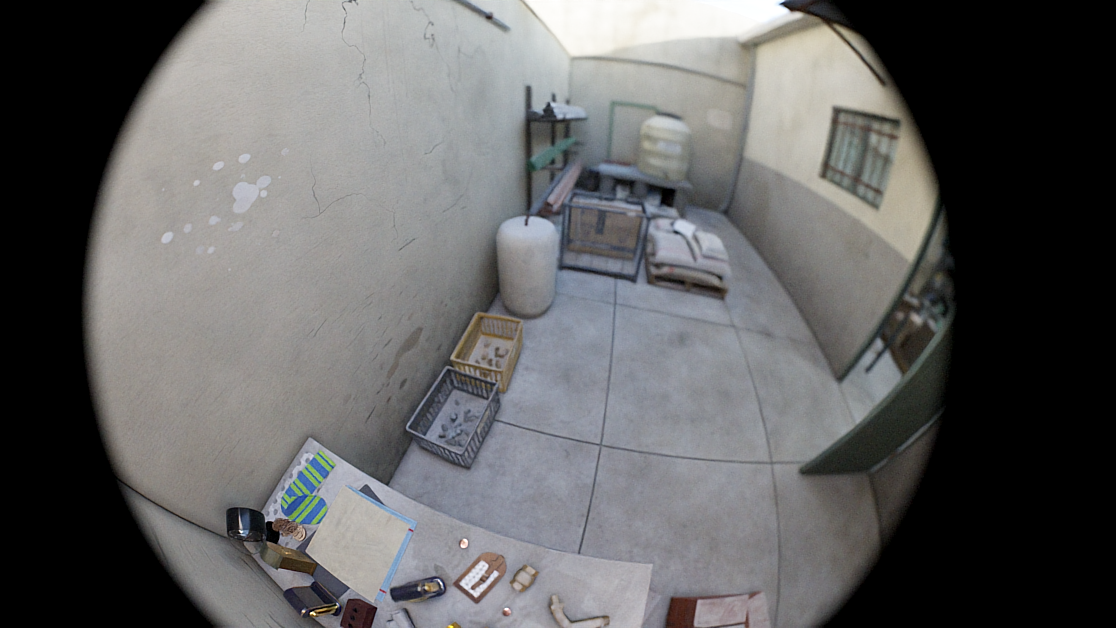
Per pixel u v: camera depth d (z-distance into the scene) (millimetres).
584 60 3259
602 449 1232
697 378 1511
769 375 1449
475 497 1067
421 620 325
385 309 970
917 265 527
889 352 1316
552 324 1936
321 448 625
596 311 2033
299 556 351
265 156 402
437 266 1277
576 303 2109
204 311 338
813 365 1442
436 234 1213
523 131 2039
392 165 833
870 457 604
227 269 383
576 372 1611
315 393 680
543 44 2012
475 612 353
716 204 3990
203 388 334
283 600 253
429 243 1174
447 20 781
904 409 389
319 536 430
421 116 890
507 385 1545
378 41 553
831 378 1309
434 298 1304
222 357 387
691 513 916
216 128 261
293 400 598
